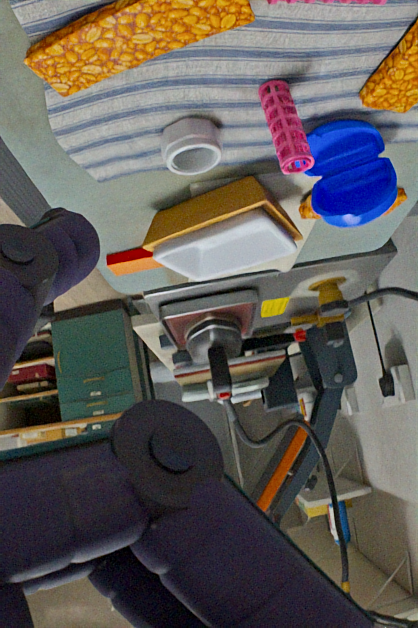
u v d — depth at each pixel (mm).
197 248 468
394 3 210
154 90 271
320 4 213
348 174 383
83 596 3371
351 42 248
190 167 338
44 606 3342
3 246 57
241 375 1284
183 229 399
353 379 1228
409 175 441
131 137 314
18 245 59
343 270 769
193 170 338
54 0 178
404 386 1025
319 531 2259
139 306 3539
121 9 186
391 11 218
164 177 379
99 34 197
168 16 195
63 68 215
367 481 1518
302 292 856
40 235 63
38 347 3530
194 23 203
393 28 234
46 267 60
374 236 599
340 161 382
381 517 1396
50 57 204
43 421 3704
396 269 1008
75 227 69
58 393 3218
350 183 390
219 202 391
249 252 458
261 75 273
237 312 836
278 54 255
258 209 377
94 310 3410
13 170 1647
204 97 287
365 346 1336
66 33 195
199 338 821
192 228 396
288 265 625
